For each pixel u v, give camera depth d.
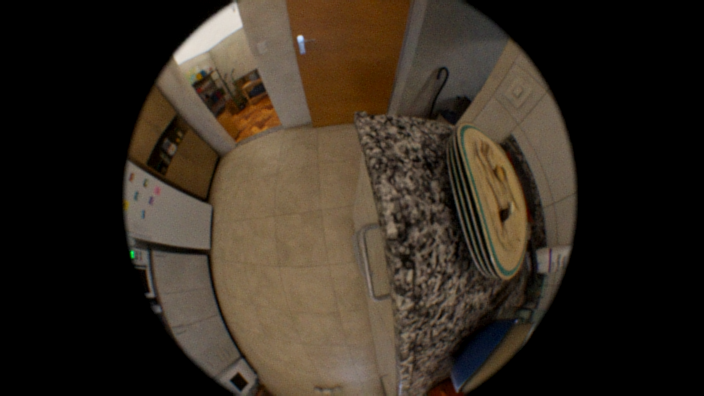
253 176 1.111
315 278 0.826
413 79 0.849
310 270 0.847
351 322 0.690
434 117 1.388
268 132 1.341
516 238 0.062
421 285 0.090
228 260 0.791
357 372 0.391
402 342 0.060
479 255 0.070
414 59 0.601
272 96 0.850
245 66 1.464
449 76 0.669
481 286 0.077
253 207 0.998
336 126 1.333
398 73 0.724
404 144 0.143
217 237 0.857
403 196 0.120
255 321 0.585
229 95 2.036
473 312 0.063
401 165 0.132
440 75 0.702
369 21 0.237
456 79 0.668
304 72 0.644
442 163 0.136
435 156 0.140
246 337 0.442
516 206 0.082
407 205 0.117
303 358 0.461
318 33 0.320
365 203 0.307
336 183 1.087
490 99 0.160
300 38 0.327
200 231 0.655
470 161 0.088
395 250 0.096
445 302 0.079
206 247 0.687
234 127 1.273
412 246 0.104
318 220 0.981
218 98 1.490
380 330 0.257
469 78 0.561
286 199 1.033
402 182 0.125
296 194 1.049
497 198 0.090
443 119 1.168
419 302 0.083
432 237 0.106
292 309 0.707
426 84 0.879
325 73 0.698
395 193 0.113
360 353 0.535
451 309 0.074
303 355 0.483
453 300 0.078
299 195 1.047
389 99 1.052
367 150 0.130
